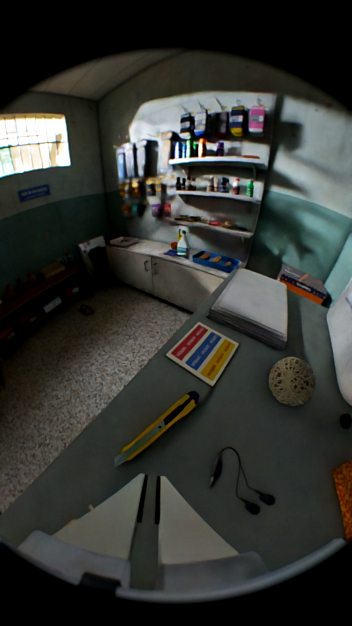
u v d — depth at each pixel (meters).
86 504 0.091
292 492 0.095
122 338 1.261
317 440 0.134
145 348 1.196
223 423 0.171
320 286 0.735
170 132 0.671
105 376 1.007
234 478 0.121
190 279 1.184
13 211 0.792
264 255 1.060
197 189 0.987
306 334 0.281
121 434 0.158
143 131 0.770
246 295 0.328
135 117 0.688
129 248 1.412
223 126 0.523
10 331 1.002
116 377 1.008
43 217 1.076
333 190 0.474
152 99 0.520
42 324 1.354
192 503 0.103
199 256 1.210
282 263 1.004
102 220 1.692
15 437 0.581
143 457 0.141
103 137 0.936
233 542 0.065
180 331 0.284
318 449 0.125
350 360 0.175
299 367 0.159
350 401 0.152
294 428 0.154
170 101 0.508
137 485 0.052
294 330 0.290
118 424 0.167
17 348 1.105
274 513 0.082
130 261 1.463
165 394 0.201
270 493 0.101
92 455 0.135
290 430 0.153
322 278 0.852
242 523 0.081
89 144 0.931
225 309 0.291
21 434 0.609
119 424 0.167
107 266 1.927
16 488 0.359
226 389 0.205
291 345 0.260
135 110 0.631
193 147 0.670
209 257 1.188
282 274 0.796
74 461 0.125
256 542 0.060
